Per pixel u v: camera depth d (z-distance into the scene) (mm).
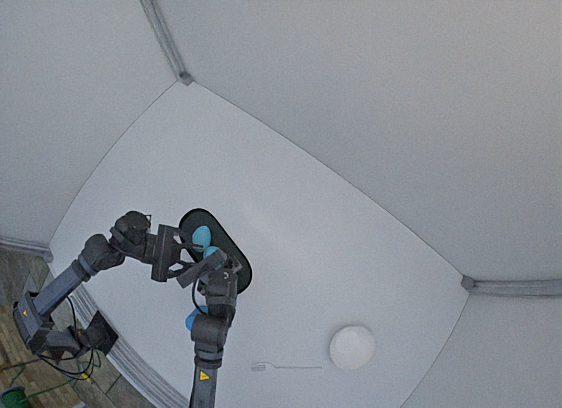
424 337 555
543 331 209
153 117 768
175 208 667
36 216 500
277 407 492
